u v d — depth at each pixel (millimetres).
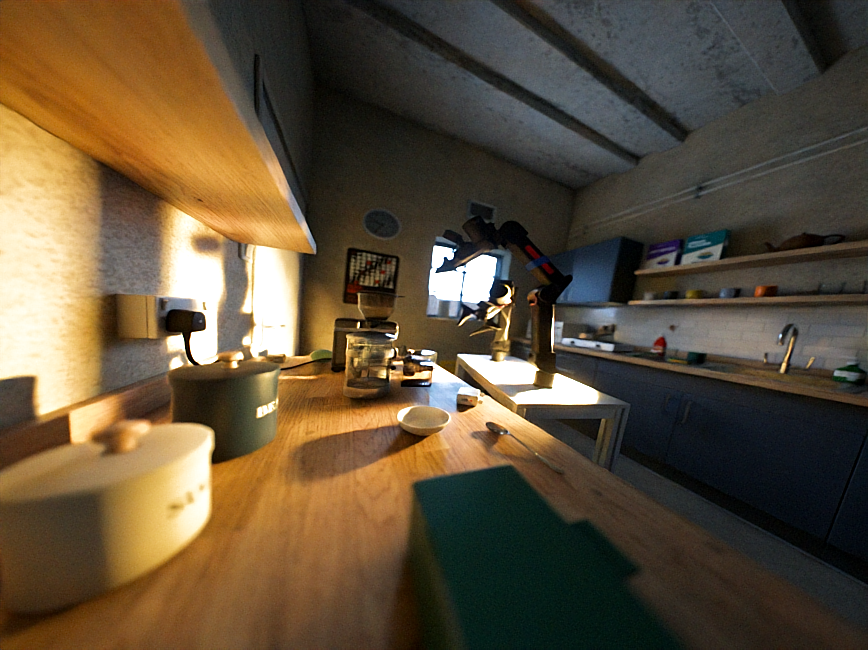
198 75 170
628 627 102
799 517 945
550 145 2028
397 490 243
